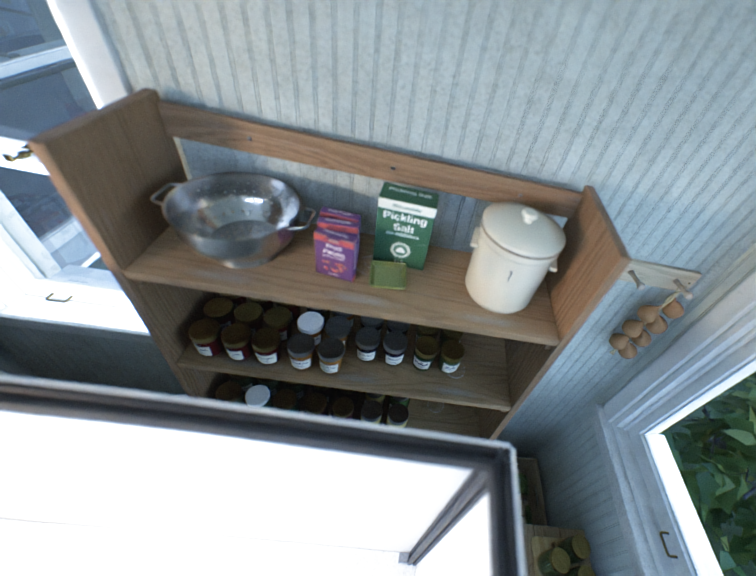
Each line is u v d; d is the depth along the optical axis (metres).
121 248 0.719
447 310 0.840
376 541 1.070
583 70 0.712
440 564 0.836
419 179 0.843
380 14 0.660
